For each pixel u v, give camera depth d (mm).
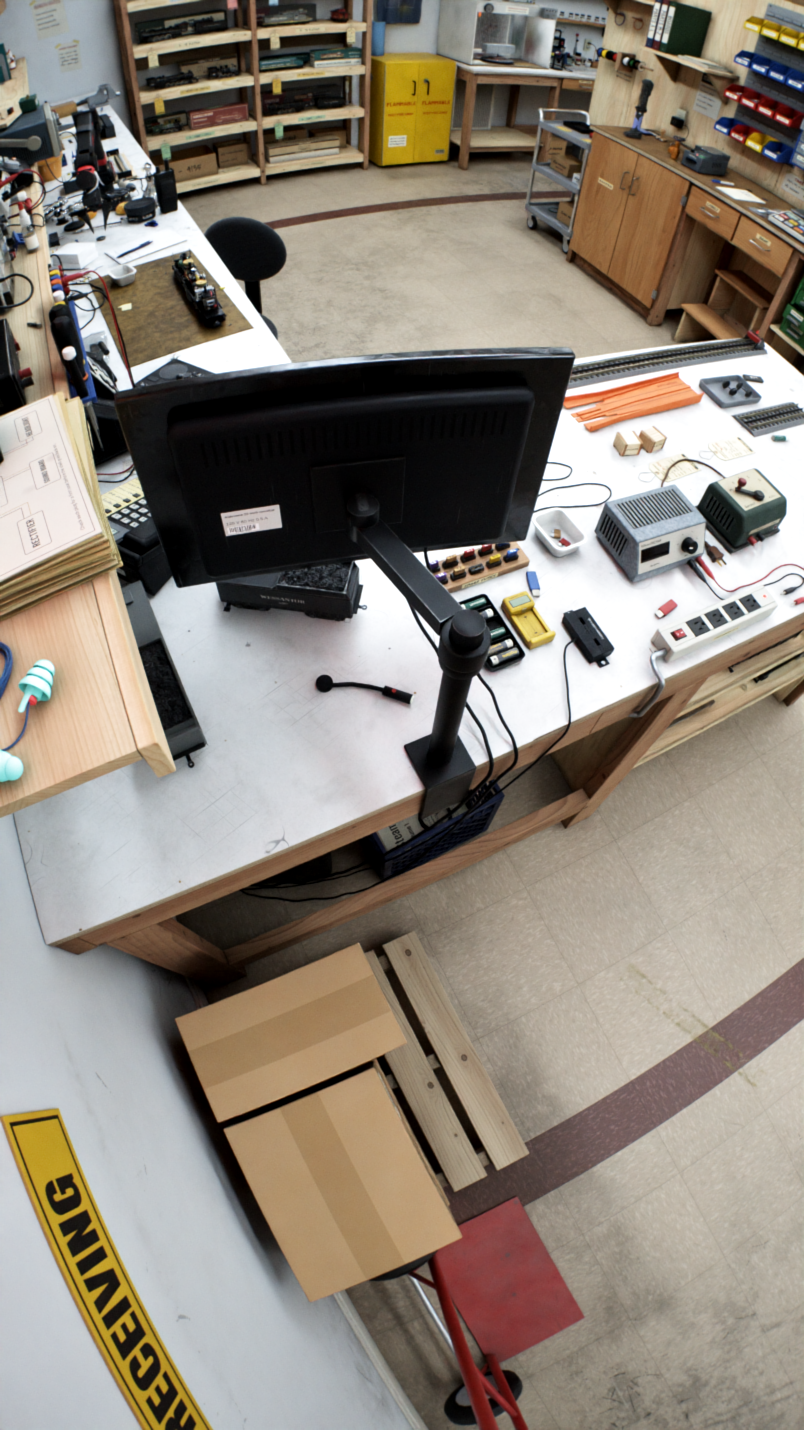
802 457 1374
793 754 2032
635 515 1104
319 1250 907
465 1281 1296
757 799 1951
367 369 657
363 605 1061
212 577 862
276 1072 1038
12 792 500
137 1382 405
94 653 565
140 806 909
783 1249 1317
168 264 1643
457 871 1646
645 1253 1334
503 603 1085
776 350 2720
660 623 1106
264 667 1024
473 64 3567
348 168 4221
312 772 949
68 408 683
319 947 1695
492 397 693
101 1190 597
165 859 877
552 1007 1649
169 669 909
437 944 1716
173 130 3441
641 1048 1600
